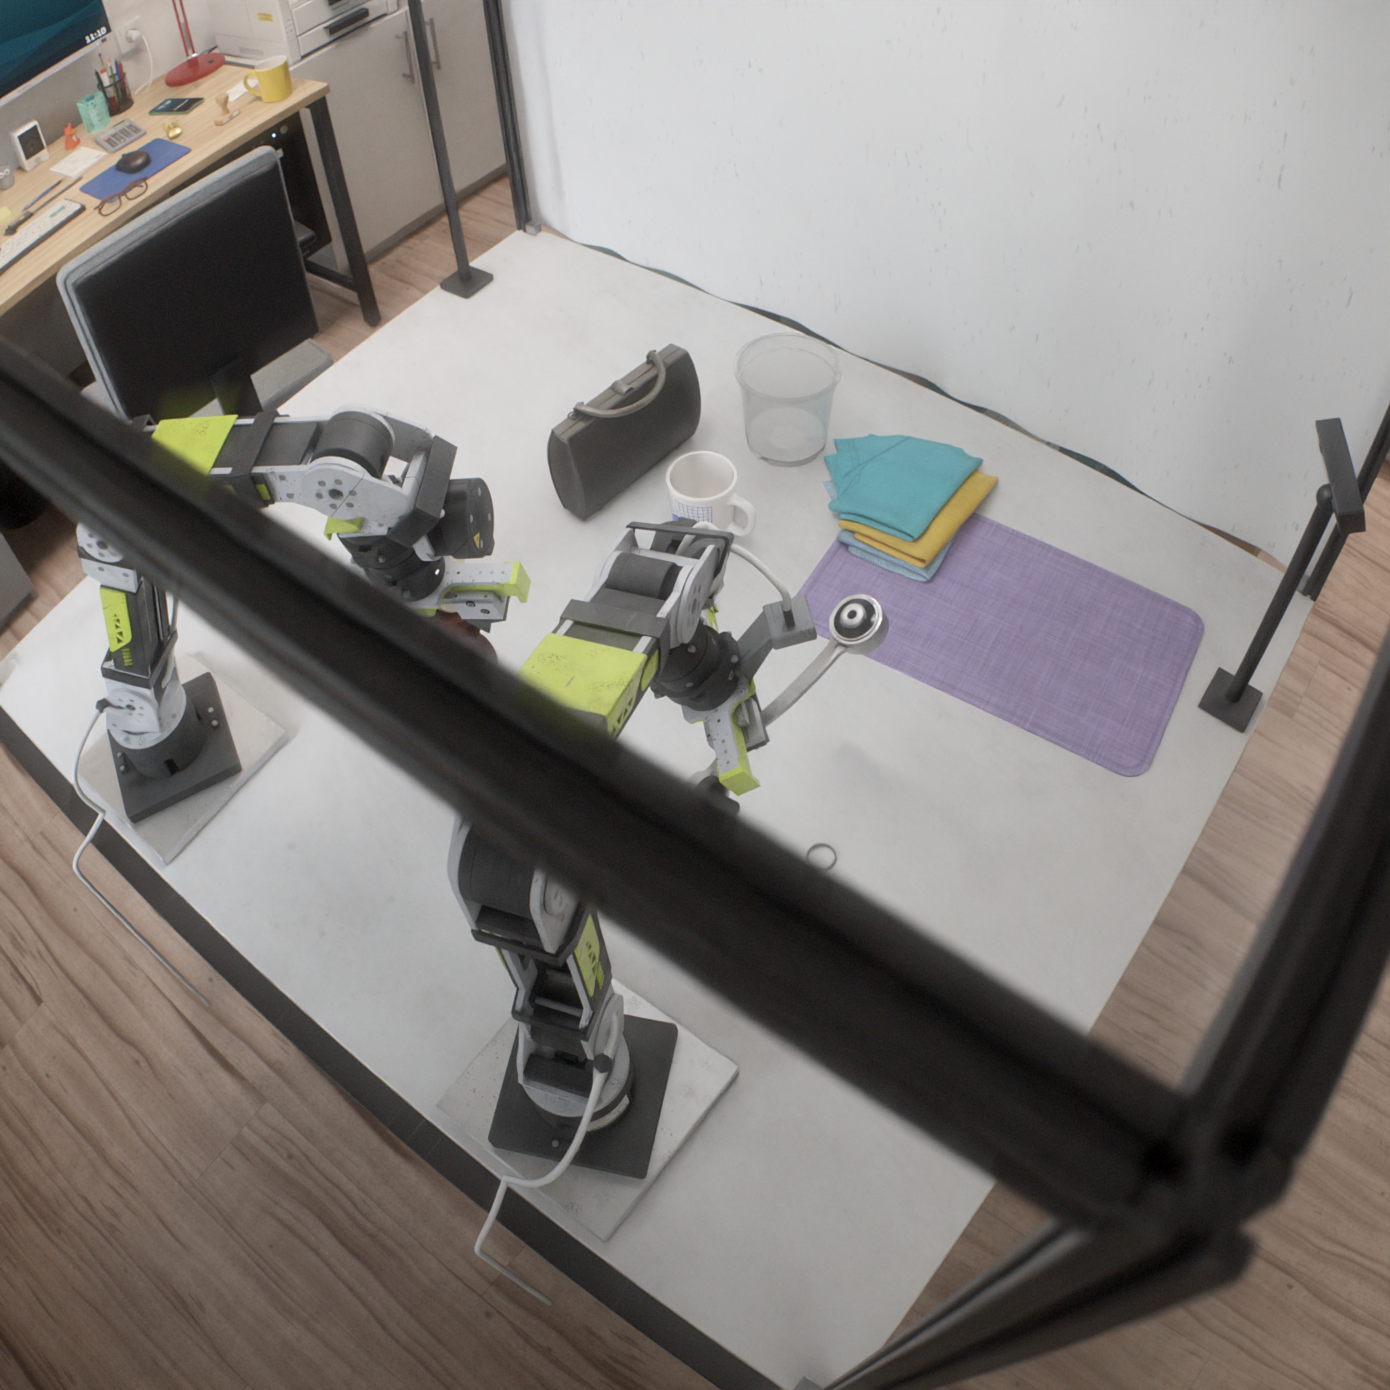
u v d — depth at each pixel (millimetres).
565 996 921
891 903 1145
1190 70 961
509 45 1495
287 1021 1100
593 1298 1686
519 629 1334
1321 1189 1704
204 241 1681
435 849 1191
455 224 1587
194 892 1172
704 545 899
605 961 868
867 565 1363
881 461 1420
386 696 187
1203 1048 166
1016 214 1245
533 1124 1013
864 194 1347
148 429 864
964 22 1079
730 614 1335
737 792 974
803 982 160
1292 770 2123
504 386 1557
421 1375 1620
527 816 175
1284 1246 1660
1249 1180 142
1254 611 1321
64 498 236
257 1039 1914
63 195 2142
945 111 1192
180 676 1304
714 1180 1011
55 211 2059
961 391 1502
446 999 1107
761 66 1290
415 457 875
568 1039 914
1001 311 1369
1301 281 1061
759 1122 1038
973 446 1468
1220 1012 169
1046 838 1175
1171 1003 1896
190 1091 1863
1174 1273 147
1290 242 1032
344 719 202
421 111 2835
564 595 1357
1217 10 885
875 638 1046
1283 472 1266
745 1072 1062
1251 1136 150
